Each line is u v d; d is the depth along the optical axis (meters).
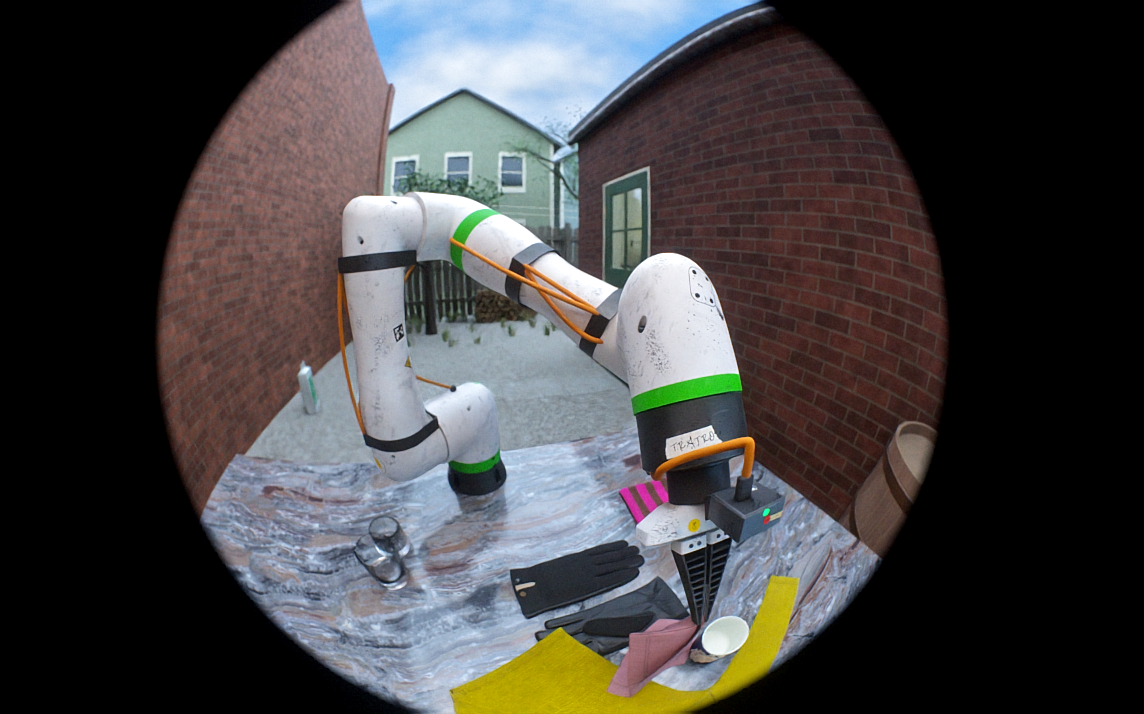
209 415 0.956
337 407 2.343
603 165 2.913
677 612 0.317
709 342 0.219
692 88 1.424
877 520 0.275
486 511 0.600
